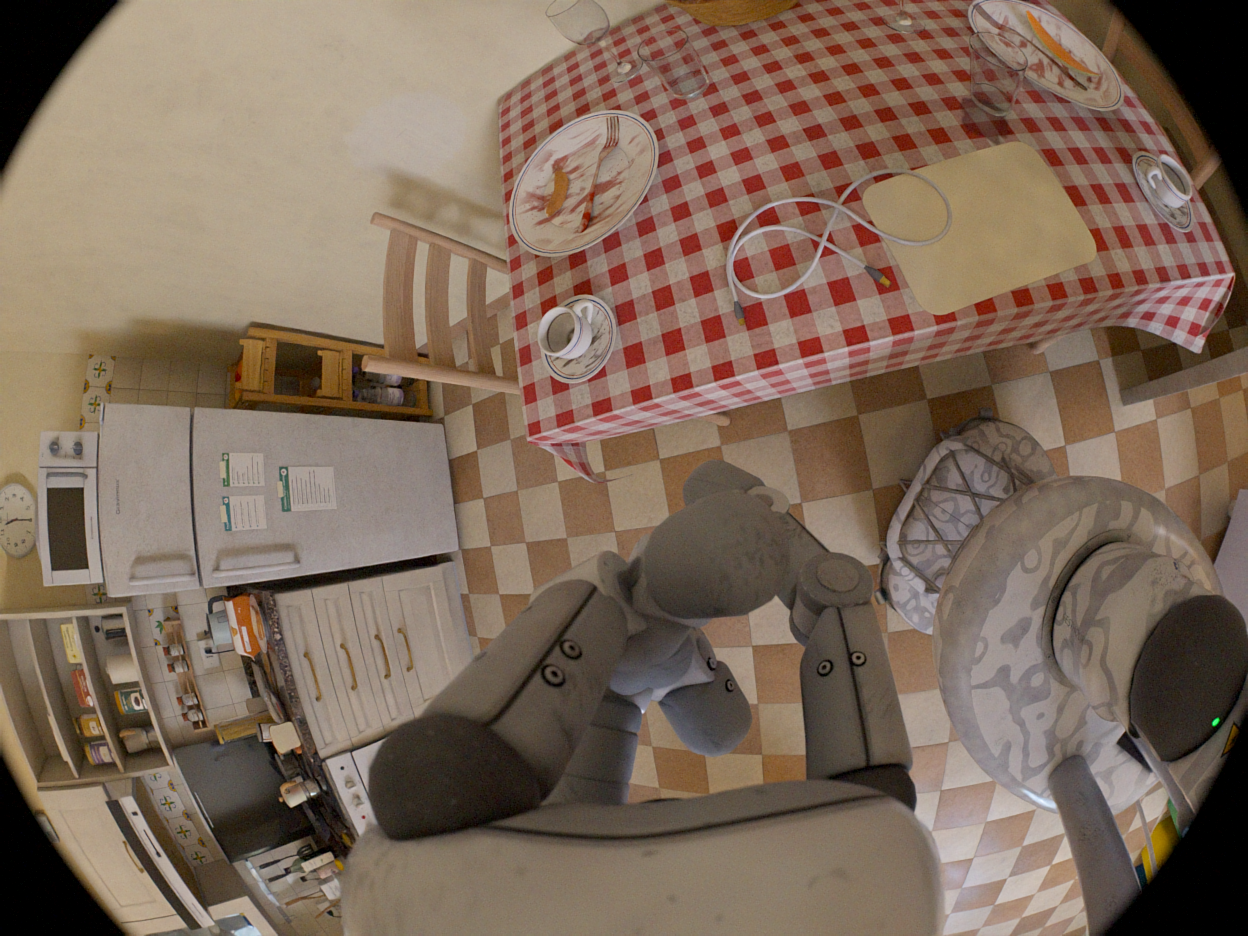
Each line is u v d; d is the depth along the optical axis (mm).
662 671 87
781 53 389
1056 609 236
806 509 1104
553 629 59
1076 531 232
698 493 130
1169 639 83
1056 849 469
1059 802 162
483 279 926
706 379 467
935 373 916
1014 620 263
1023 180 255
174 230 616
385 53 478
